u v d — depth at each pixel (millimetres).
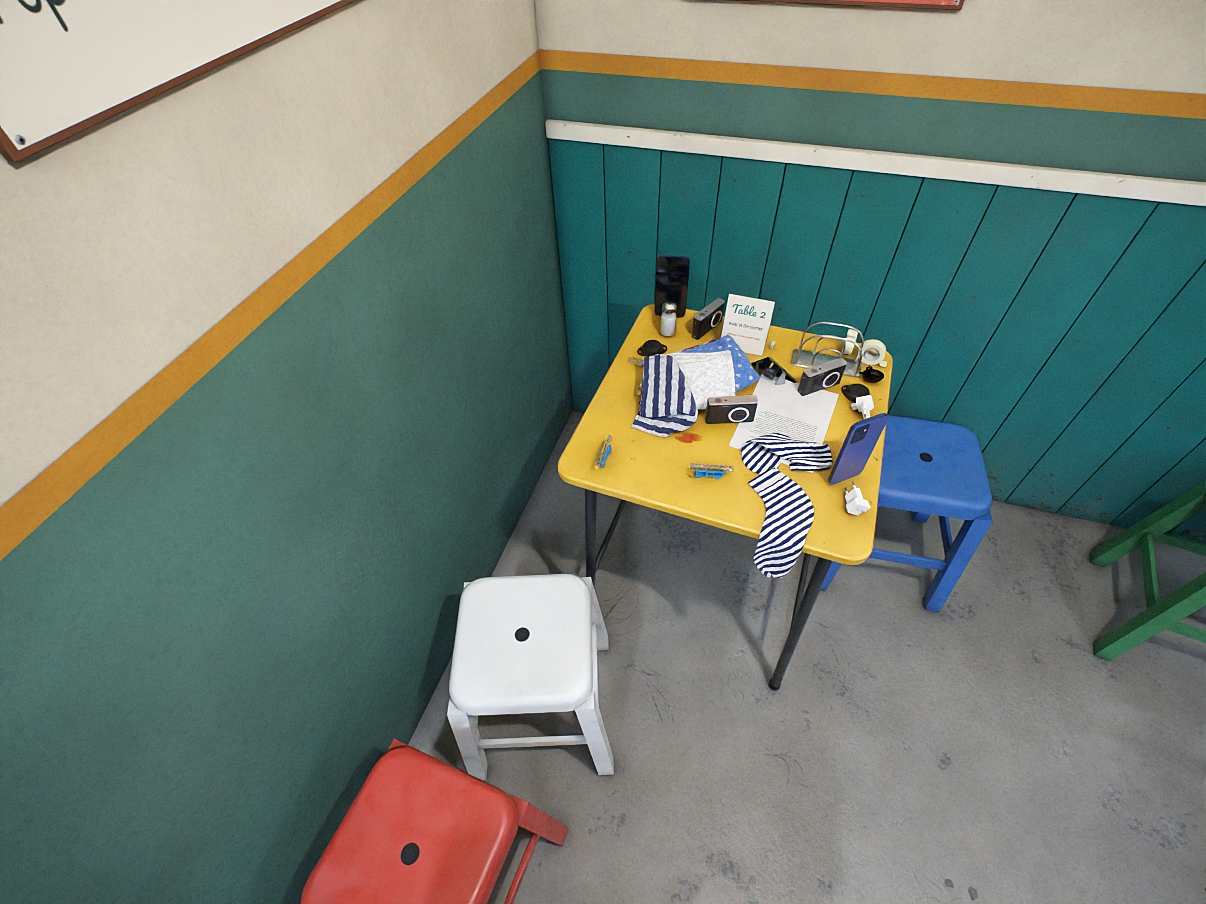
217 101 672
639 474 1153
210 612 820
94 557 650
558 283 1832
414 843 1002
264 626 927
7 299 528
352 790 1301
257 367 805
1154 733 1480
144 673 741
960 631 1665
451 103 1099
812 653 1639
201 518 772
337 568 1074
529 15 1303
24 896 658
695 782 1444
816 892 1298
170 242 656
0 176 505
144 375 660
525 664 1192
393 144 971
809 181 1396
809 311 1647
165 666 769
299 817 1131
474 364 1413
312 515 978
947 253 1418
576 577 1314
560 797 1433
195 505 759
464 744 1282
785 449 1152
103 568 662
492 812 1024
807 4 1166
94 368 609
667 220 1580
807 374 1234
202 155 669
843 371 1268
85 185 566
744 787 1434
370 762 1352
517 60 1296
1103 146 1183
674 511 1106
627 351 1391
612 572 1823
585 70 1380
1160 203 1214
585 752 1496
